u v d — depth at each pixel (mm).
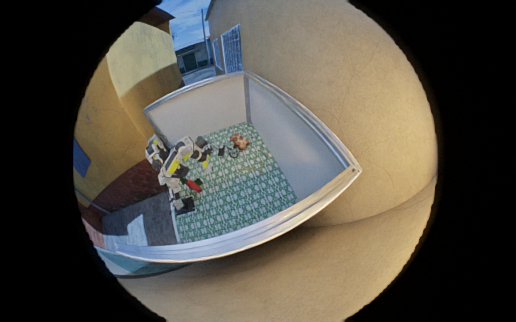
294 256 456
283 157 852
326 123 451
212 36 1716
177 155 478
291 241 788
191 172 976
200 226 715
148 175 1177
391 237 78
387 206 198
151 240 1089
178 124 967
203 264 863
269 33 415
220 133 1244
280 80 618
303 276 228
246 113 1233
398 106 100
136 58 375
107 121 352
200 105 935
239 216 772
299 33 271
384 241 96
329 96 367
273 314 76
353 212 400
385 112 161
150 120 726
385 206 208
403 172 130
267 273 371
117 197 984
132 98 555
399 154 144
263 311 97
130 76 414
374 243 131
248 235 206
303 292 138
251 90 933
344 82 265
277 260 504
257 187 897
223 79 797
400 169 144
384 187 221
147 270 356
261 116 963
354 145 341
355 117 293
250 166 1004
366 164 302
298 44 328
